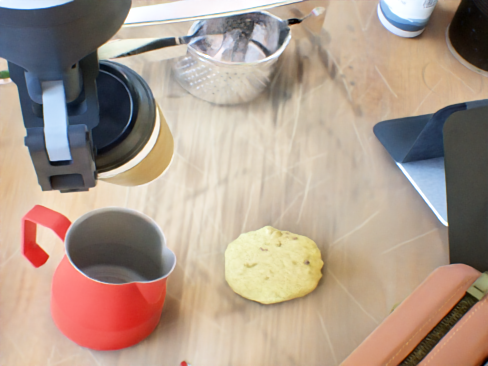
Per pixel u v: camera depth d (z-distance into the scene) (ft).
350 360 2.690
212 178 3.391
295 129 3.547
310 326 3.142
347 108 3.630
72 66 1.672
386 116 3.634
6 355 2.962
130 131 1.949
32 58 1.616
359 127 3.591
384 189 3.460
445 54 3.834
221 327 3.100
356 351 2.715
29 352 2.976
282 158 3.473
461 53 3.798
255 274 3.140
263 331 3.111
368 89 3.691
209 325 3.099
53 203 3.259
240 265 3.157
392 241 3.349
